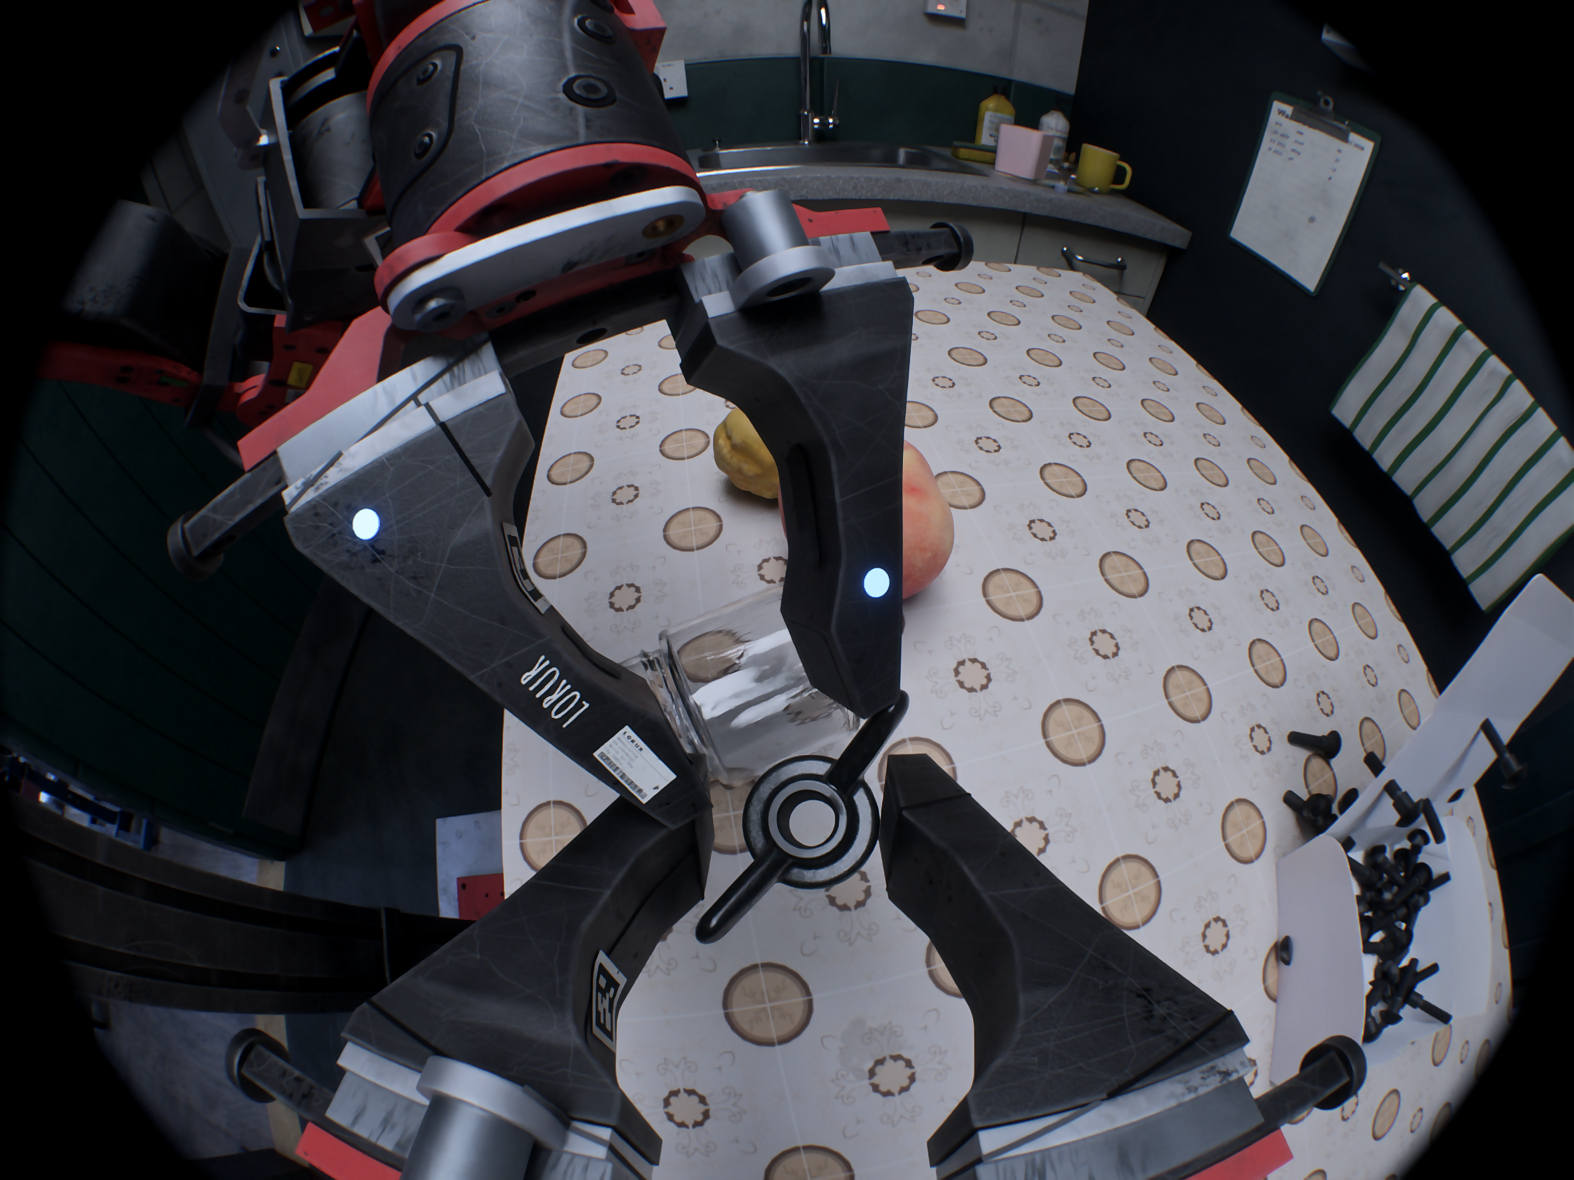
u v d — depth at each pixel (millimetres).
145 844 759
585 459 352
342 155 64
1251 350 599
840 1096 159
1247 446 376
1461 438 245
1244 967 167
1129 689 250
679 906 95
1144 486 335
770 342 78
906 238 91
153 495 493
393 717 1114
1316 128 245
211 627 688
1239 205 476
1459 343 200
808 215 82
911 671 260
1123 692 250
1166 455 357
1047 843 212
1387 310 311
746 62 642
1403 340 283
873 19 564
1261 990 158
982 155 715
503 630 71
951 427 363
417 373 59
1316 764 217
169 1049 445
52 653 257
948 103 746
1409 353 280
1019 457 346
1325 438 506
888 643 98
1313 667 251
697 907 203
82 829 50
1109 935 61
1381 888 152
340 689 1136
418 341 636
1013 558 297
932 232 93
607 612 281
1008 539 305
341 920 177
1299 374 518
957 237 94
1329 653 256
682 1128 150
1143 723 240
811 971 189
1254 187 425
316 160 61
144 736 479
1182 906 189
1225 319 630
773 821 105
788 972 188
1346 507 497
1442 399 254
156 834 832
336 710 1120
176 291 74
